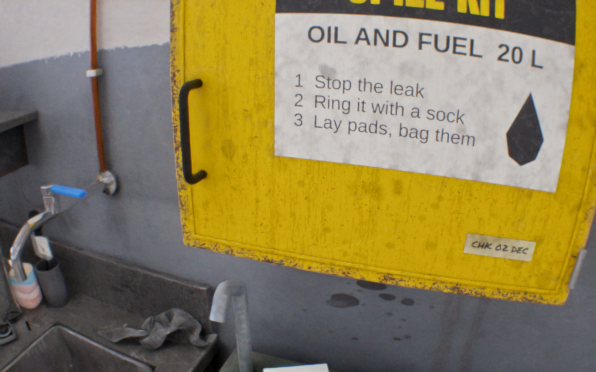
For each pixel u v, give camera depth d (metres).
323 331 0.763
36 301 0.866
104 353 0.794
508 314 0.632
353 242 0.426
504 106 0.330
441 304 0.665
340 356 0.775
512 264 0.379
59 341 0.839
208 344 0.836
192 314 0.834
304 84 0.381
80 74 0.729
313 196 0.422
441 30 0.324
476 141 0.350
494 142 0.344
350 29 0.349
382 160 0.385
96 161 0.793
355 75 0.364
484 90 0.331
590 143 0.311
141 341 0.798
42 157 0.853
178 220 0.773
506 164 0.348
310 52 0.368
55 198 0.637
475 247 0.386
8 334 0.742
